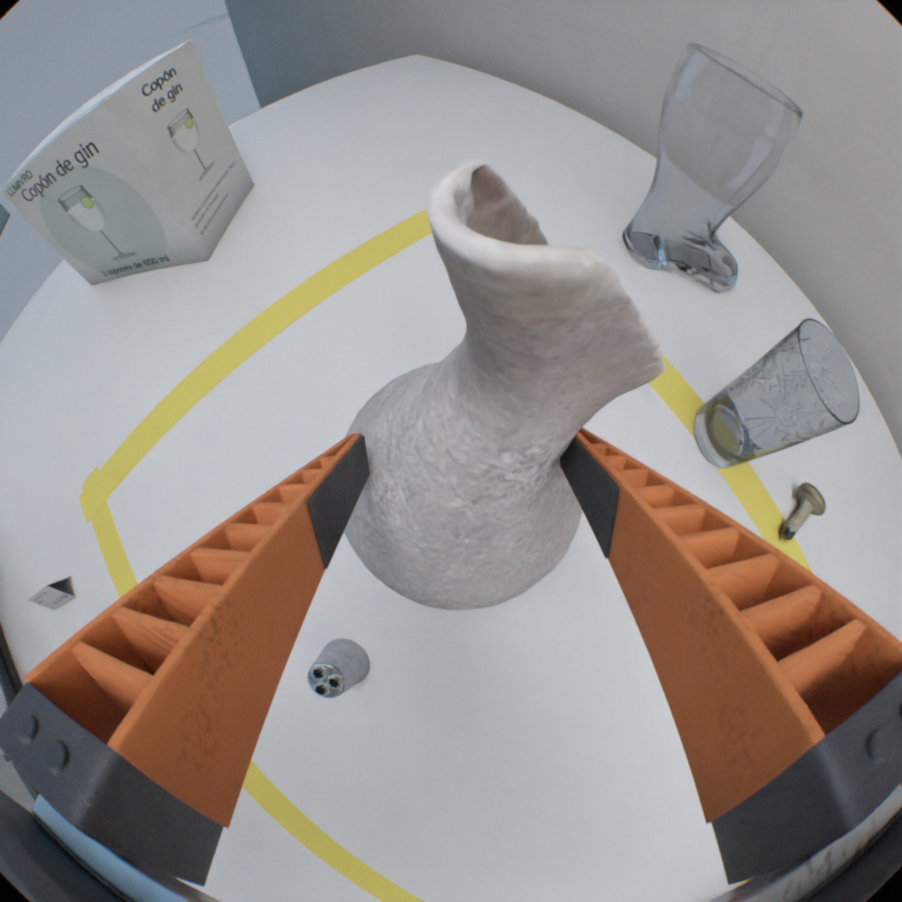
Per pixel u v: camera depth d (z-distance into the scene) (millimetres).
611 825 173
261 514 75
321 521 83
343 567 238
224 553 57
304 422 265
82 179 163
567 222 318
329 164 353
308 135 380
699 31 169
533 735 204
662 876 140
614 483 77
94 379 283
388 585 169
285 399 270
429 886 157
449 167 344
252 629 51
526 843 172
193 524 244
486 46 422
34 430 270
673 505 70
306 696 212
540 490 117
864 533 227
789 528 221
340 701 212
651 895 130
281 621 60
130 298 310
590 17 254
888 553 216
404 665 220
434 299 291
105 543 237
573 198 330
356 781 193
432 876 161
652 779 184
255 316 292
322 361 278
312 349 281
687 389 269
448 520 118
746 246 324
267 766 193
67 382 285
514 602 231
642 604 61
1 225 2232
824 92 107
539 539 140
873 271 206
